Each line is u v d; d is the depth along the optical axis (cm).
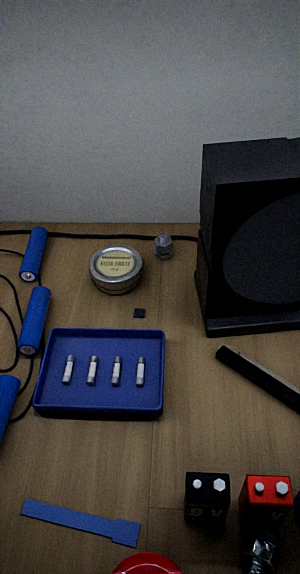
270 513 26.1
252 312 38.0
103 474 30.8
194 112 39.7
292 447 31.5
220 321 37.9
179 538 27.9
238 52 35.7
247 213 29.8
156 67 37.0
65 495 30.0
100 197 47.4
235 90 38.0
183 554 27.3
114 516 29.0
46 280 43.9
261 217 30.3
